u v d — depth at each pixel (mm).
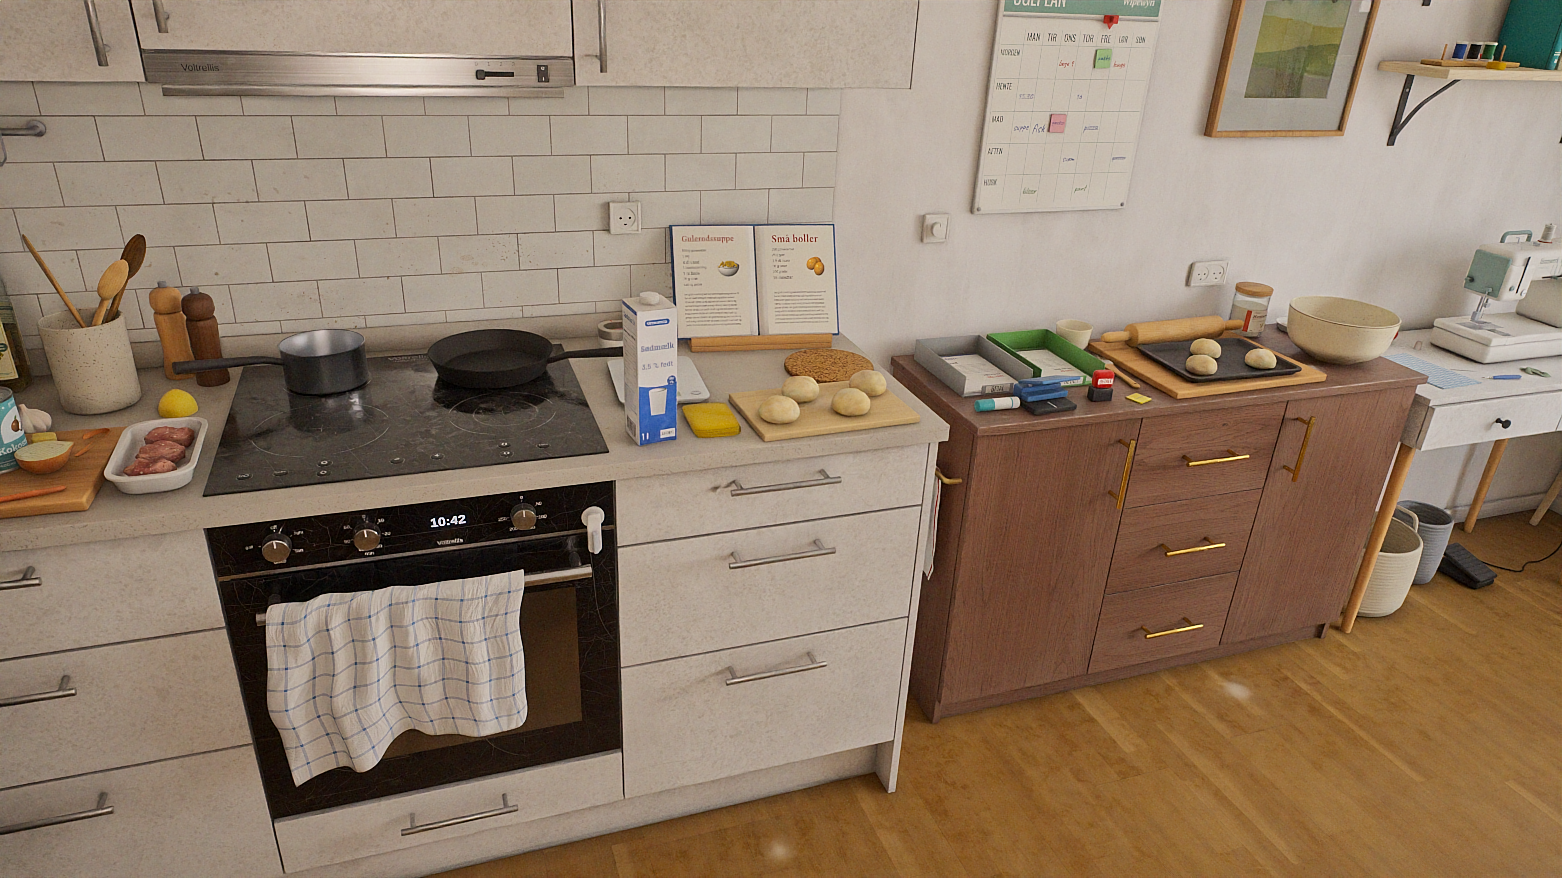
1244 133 2478
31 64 1380
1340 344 2435
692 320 2111
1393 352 2801
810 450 1740
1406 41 2563
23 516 1393
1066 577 2351
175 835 1671
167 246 1813
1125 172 2428
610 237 2078
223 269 1860
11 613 1433
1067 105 2300
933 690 2412
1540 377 2673
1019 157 2314
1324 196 2687
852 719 2092
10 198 1704
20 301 1772
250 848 1731
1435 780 2344
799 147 2133
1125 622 2489
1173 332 2506
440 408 1773
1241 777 2323
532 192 1988
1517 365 2752
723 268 2121
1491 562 3257
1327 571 2678
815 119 2119
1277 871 2082
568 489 1648
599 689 1839
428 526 1592
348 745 1615
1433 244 2900
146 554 1462
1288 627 2723
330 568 1567
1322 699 2591
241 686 1611
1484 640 2861
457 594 1584
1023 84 2241
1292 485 2484
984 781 2273
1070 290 2535
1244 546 2520
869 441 1774
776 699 1997
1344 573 2706
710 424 1735
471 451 1629
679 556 1776
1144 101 2364
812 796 2207
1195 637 2606
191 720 1595
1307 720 2514
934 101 2200
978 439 2091
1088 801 2233
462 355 1991
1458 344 2787
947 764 2315
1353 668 2715
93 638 1488
